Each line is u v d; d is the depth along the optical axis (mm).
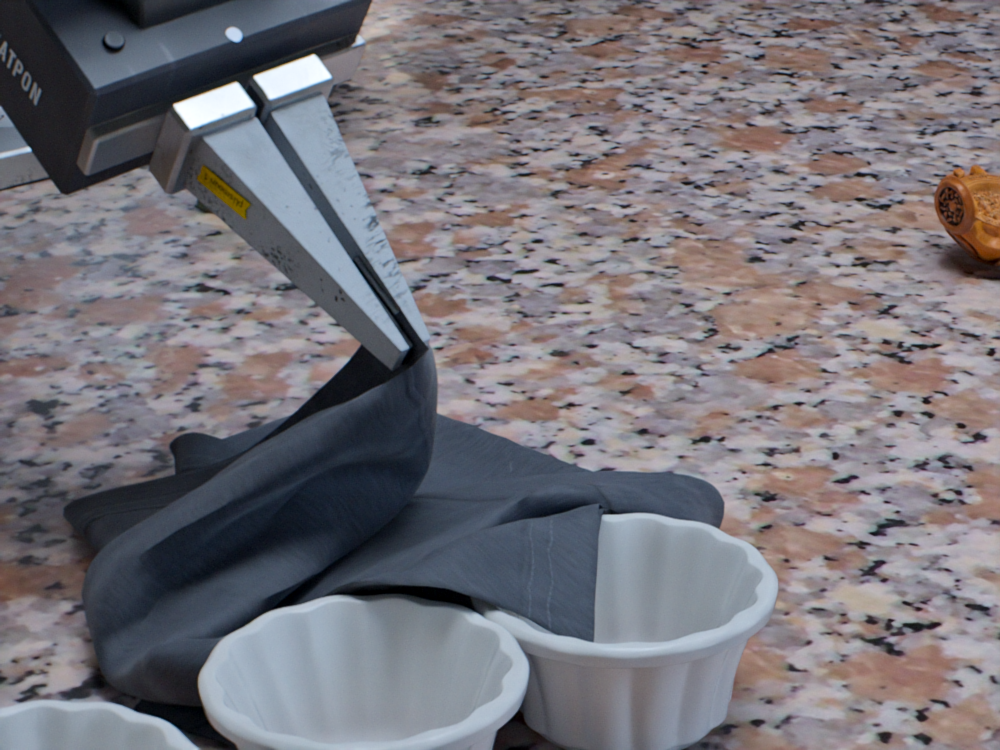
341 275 681
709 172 1101
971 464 832
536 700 655
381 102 1185
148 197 1052
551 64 1252
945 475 824
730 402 872
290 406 857
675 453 832
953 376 900
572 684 642
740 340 924
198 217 1030
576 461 824
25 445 822
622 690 639
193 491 693
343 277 681
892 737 673
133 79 663
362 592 649
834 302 962
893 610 738
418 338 681
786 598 742
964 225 976
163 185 694
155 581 681
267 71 694
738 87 1224
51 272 969
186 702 654
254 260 985
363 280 683
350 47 720
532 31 1309
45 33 659
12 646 699
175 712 667
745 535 779
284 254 686
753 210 1056
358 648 645
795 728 676
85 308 935
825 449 839
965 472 827
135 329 917
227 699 601
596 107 1186
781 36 1314
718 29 1323
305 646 639
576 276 978
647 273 984
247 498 678
